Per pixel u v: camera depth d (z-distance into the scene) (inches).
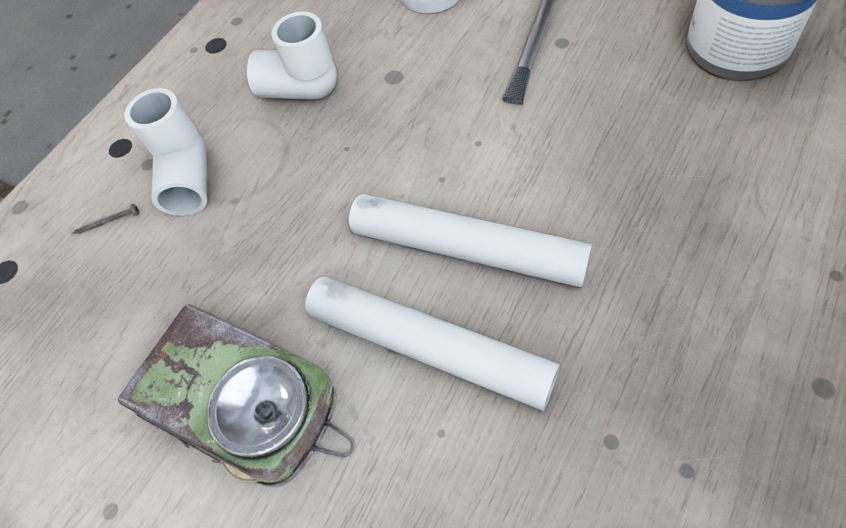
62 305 16.67
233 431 13.34
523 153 17.42
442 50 19.80
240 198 17.78
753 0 15.64
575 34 19.47
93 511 13.86
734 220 15.62
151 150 17.04
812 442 12.88
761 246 15.19
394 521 13.05
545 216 16.32
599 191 16.51
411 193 17.18
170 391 13.87
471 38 19.91
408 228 15.51
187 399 13.73
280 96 18.95
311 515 13.29
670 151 16.88
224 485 13.82
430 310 15.36
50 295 16.87
